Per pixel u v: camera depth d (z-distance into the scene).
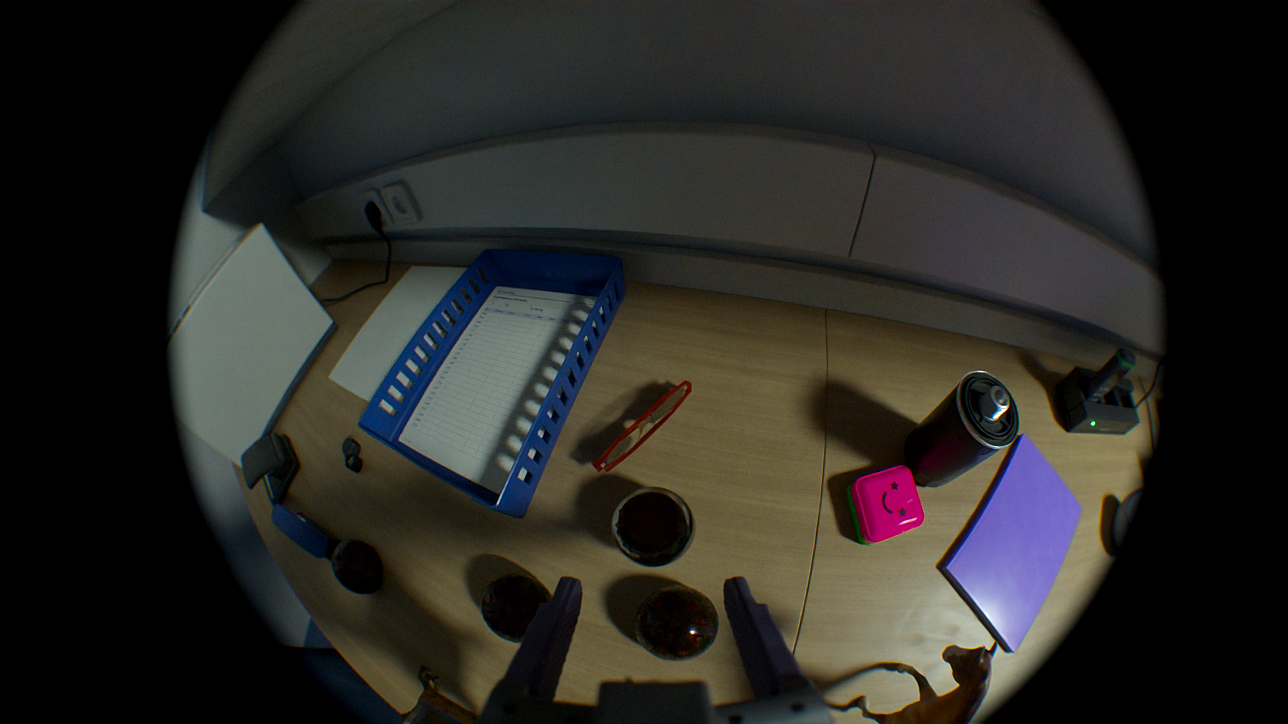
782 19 0.223
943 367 0.375
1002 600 0.166
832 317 0.449
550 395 0.333
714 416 0.372
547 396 0.329
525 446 0.297
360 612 0.207
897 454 0.314
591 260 0.478
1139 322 0.187
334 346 0.503
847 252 0.354
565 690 0.190
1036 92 0.153
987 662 0.074
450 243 0.568
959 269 0.311
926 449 0.262
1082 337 0.297
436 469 0.338
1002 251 0.268
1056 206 0.224
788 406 0.371
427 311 0.499
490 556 0.278
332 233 0.617
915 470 0.281
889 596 0.220
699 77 0.293
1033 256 0.250
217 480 0.323
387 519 0.294
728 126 0.311
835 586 0.239
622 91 0.323
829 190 0.306
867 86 0.247
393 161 0.460
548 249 0.518
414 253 0.626
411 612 0.223
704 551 0.280
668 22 0.252
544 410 0.325
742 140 0.295
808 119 0.296
